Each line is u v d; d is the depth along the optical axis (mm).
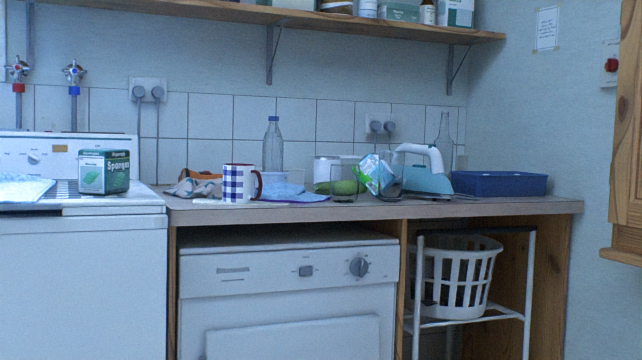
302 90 2149
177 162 1994
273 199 1555
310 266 1562
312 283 1571
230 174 1506
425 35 2170
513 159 2173
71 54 1848
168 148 1979
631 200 1557
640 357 1697
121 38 1900
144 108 1939
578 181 1900
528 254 1953
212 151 2036
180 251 1440
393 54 2278
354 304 1638
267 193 1599
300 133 2154
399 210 1616
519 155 2144
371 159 1807
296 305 1572
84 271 1253
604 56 1778
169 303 1438
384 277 1654
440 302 1927
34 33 1804
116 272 1278
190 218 1400
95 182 1329
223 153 2051
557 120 1980
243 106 2065
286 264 1538
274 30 2091
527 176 1920
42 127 1829
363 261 1593
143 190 1480
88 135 1749
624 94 1571
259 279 1513
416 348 1796
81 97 1864
